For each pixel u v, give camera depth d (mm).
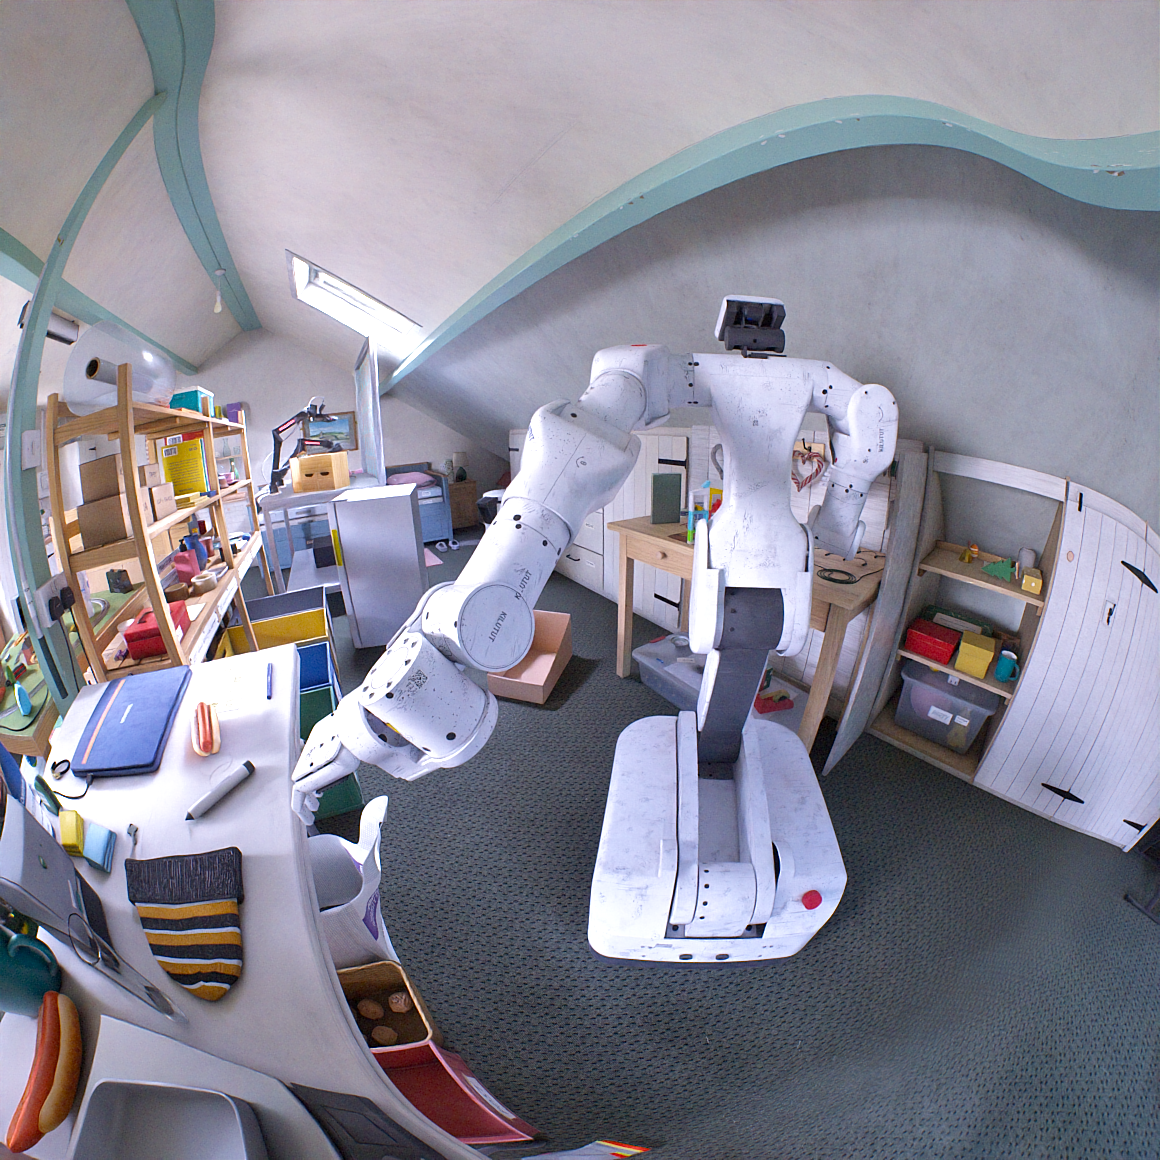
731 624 722
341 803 1137
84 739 361
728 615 723
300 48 286
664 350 644
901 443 1115
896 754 1206
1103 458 381
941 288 540
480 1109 250
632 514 2439
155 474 915
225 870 277
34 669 505
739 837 777
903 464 880
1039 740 670
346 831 1073
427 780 1326
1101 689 407
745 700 831
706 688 874
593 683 1906
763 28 189
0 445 756
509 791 1289
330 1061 106
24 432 323
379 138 769
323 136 756
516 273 1120
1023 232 209
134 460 639
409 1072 347
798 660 1628
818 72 245
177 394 1209
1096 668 459
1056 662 652
